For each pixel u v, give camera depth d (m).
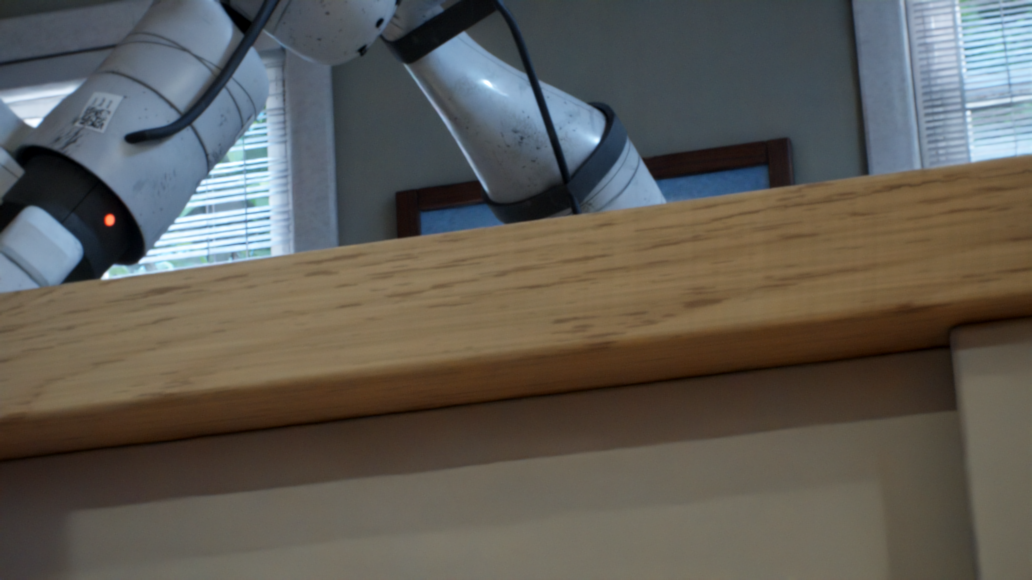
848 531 0.809
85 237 1.282
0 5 4.216
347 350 0.818
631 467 0.830
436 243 0.819
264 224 4.032
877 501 0.809
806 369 0.824
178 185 1.309
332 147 4.014
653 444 0.830
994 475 0.781
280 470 0.856
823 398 0.821
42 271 1.228
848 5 3.890
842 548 0.808
